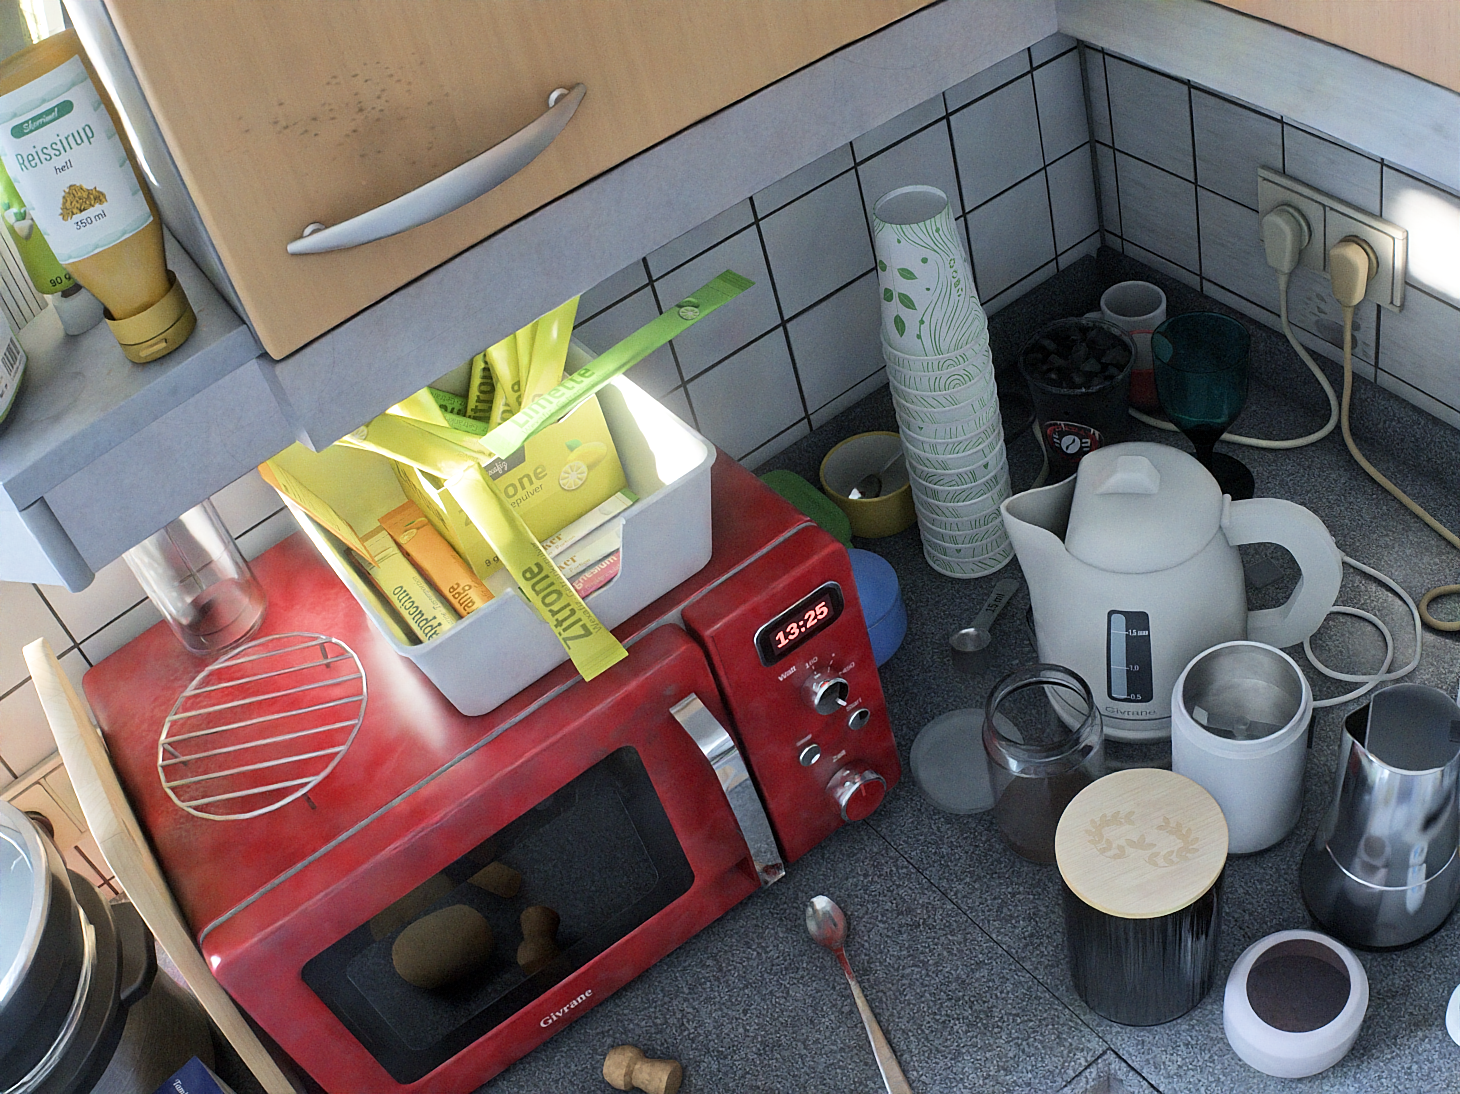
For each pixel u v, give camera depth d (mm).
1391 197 1080
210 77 553
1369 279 1132
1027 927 979
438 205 613
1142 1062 888
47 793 1005
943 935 989
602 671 834
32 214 578
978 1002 946
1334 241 1151
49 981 796
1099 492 992
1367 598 1113
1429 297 1106
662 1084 920
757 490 951
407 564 938
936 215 1005
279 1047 993
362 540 978
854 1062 934
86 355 658
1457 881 887
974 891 1009
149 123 574
